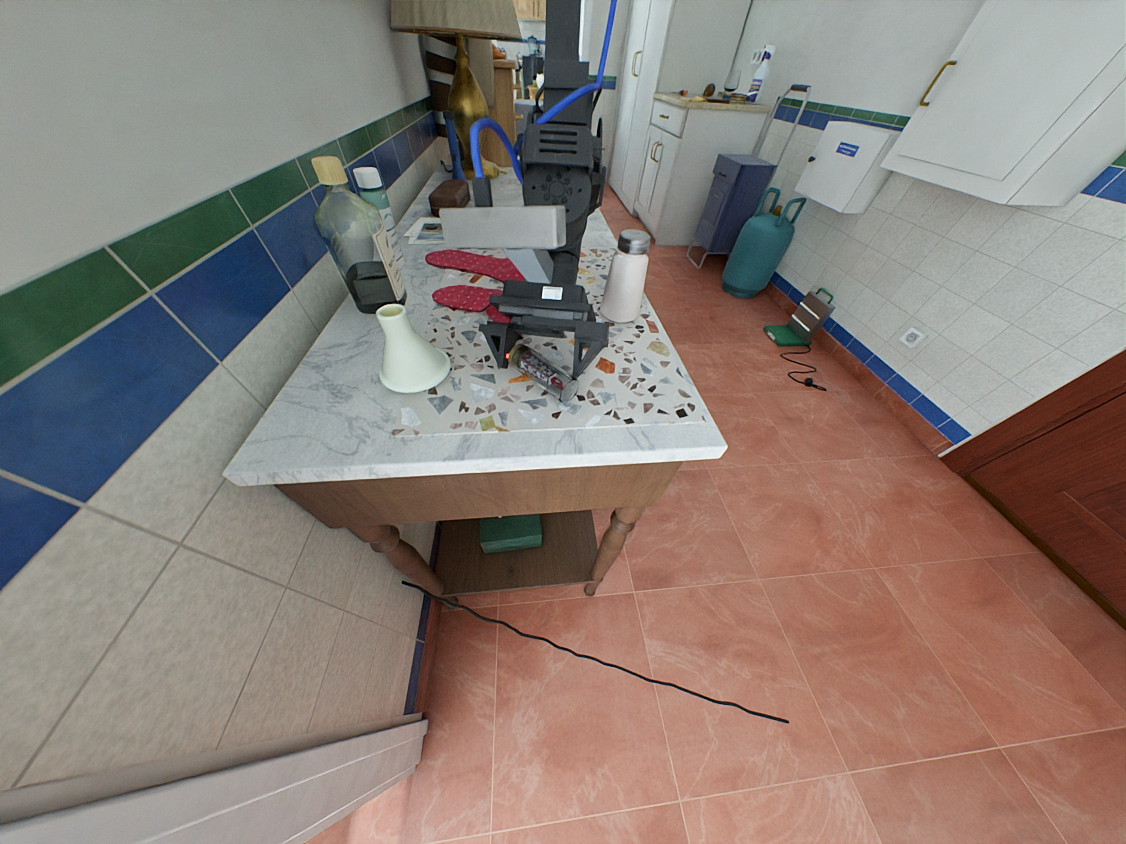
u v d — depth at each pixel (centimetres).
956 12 122.4
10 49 17.8
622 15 311.8
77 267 20.0
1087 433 97.4
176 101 26.4
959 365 125.6
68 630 19.0
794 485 120.6
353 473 28.3
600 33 319.1
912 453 133.7
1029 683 83.6
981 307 118.8
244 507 30.9
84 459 20.0
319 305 43.3
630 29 307.4
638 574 97.0
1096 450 95.9
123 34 23.0
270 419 30.8
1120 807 69.7
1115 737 77.3
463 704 75.9
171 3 26.3
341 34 51.8
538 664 81.5
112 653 20.9
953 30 123.5
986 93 99.2
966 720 78.1
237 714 29.3
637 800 67.2
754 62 223.1
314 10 45.1
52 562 18.5
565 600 91.4
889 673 83.6
